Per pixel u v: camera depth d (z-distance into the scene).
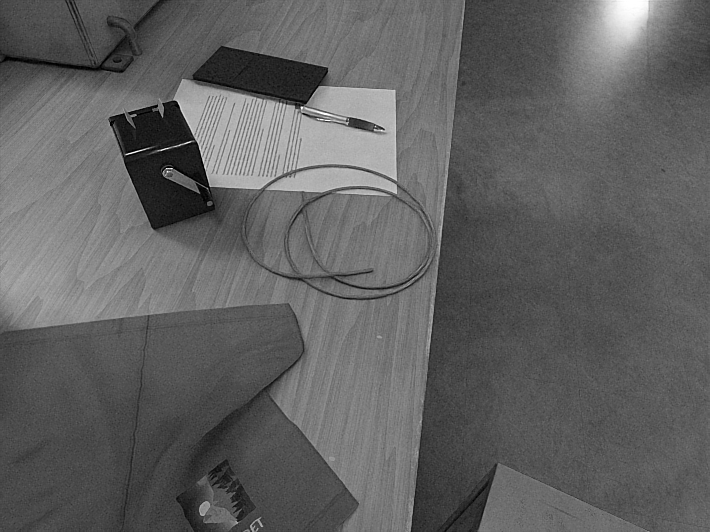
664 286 1.588
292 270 0.568
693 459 1.258
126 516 0.406
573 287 1.575
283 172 0.666
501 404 1.332
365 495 0.425
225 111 0.743
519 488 0.555
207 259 0.574
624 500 1.194
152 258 0.572
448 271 1.598
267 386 0.482
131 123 0.531
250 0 0.958
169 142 0.527
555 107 2.159
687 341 1.467
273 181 0.650
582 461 1.247
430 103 0.771
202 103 0.753
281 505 0.416
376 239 0.600
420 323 0.530
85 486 0.420
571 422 1.307
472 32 2.531
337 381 0.488
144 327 0.515
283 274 0.559
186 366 0.490
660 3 2.803
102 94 0.760
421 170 0.677
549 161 1.941
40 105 0.739
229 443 0.446
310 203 0.633
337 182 0.657
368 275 0.567
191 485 0.423
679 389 1.373
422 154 0.697
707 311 1.535
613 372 1.399
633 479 1.224
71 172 0.654
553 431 1.291
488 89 2.226
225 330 0.516
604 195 1.834
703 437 1.293
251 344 0.499
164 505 0.400
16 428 0.448
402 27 0.912
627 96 2.229
